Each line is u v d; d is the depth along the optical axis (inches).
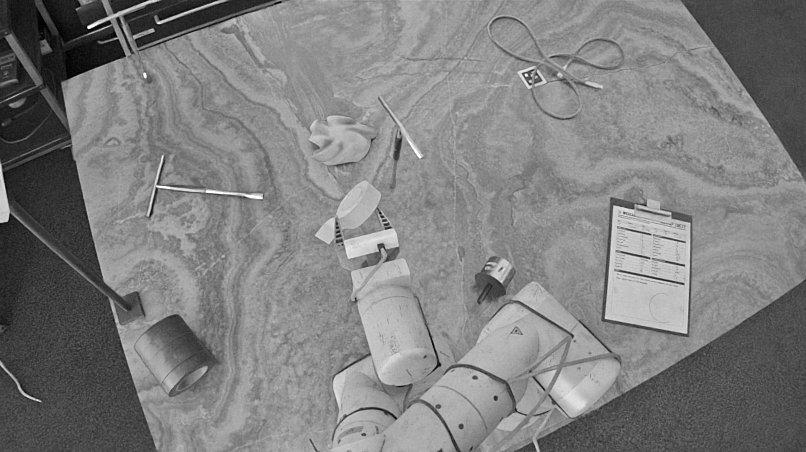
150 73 60.73
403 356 38.05
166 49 62.02
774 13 118.59
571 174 59.66
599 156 60.72
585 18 67.81
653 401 84.80
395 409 39.38
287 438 48.28
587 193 58.98
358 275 41.63
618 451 81.69
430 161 59.01
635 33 67.65
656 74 65.55
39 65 75.79
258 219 55.45
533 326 35.97
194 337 47.74
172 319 47.35
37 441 75.47
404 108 61.10
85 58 100.49
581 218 57.90
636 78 65.04
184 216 55.00
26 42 77.00
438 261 55.20
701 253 57.44
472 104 61.89
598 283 55.48
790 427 84.03
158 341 45.75
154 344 45.68
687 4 116.19
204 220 55.01
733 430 83.57
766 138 63.66
